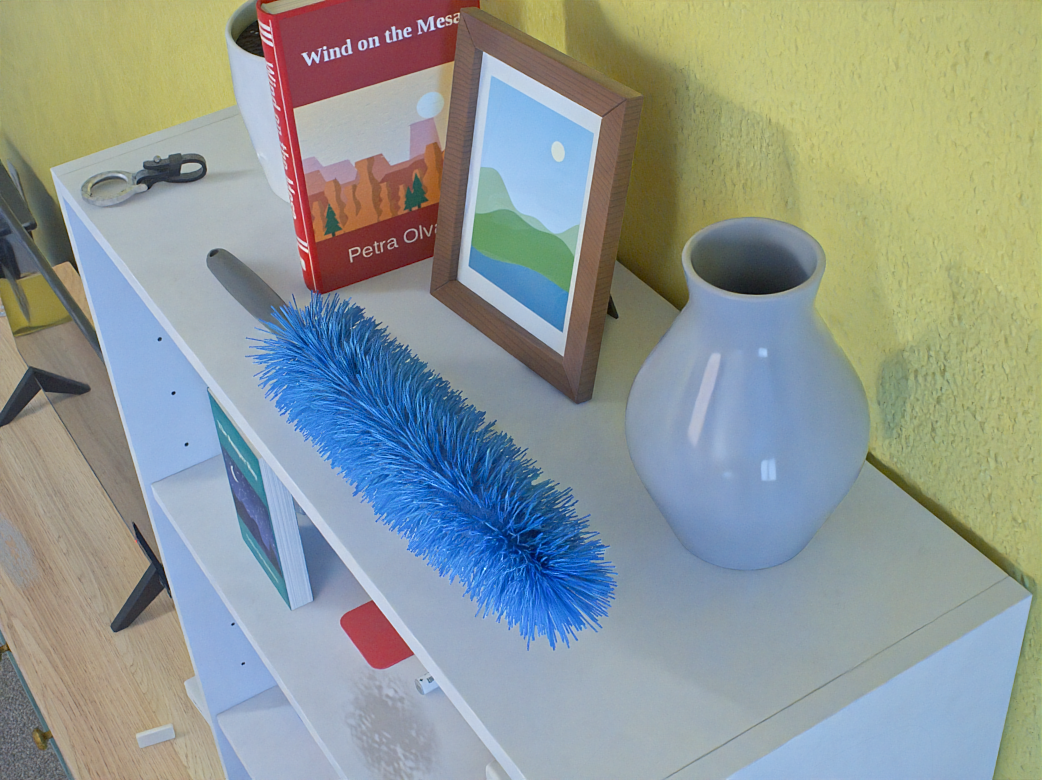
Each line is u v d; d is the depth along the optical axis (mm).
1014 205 780
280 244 1184
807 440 815
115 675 2117
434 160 1111
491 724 820
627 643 858
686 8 962
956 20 766
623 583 893
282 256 1171
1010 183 777
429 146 1102
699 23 957
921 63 799
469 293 1083
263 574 1399
